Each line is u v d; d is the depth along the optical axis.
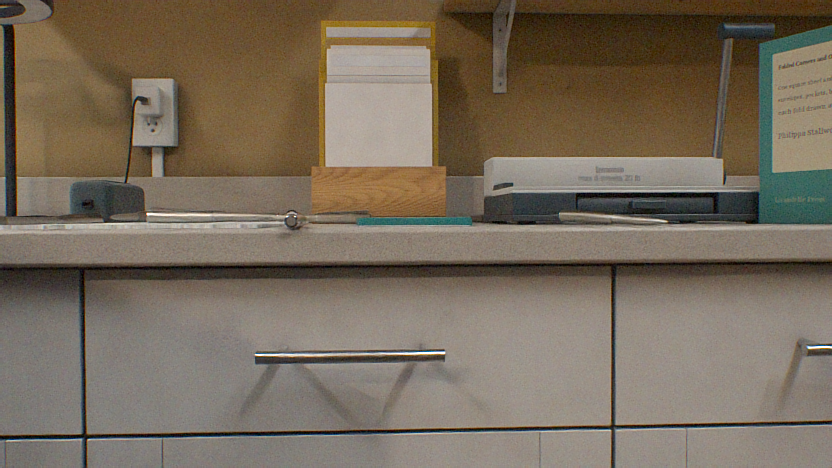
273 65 1.292
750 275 0.711
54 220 0.776
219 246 0.661
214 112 1.289
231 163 1.292
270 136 1.295
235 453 0.691
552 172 1.003
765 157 0.851
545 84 1.316
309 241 0.665
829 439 0.718
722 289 0.710
